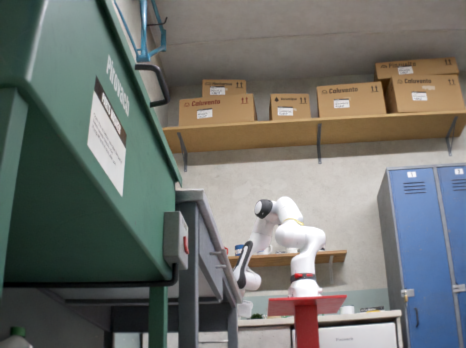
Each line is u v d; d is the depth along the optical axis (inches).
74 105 26.75
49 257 41.21
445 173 132.30
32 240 37.77
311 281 101.02
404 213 128.79
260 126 148.64
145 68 37.31
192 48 154.97
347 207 149.57
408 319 117.95
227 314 90.70
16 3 22.86
